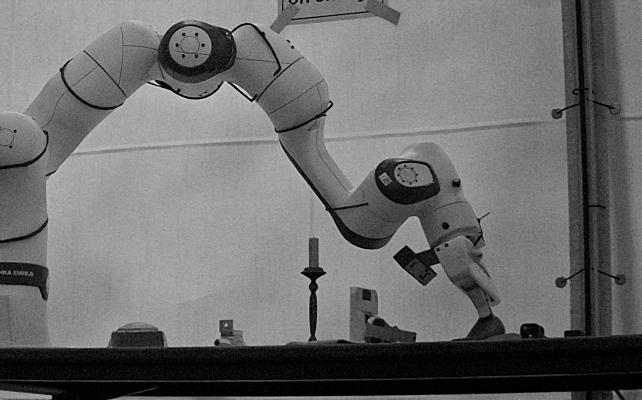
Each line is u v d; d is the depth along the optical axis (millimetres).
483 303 2547
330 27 2958
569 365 2039
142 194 3058
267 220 2926
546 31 2764
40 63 3231
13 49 3272
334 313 2824
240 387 2796
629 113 2660
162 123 3075
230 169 2985
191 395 2836
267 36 2691
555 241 2670
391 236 2681
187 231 2997
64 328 3068
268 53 2672
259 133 2975
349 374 2177
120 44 2703
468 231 2609
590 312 2582
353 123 2891
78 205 3118
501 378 2587
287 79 2655
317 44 2962
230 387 2805
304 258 2875
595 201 2618
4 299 2599
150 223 3036
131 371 2330
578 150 2684
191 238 2990
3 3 3309
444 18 2857
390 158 2639
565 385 2534
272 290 2889
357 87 2904
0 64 3278
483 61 2805
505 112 2765
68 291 3083
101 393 2640
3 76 3268
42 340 2610
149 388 2602
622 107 2668
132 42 2704
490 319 2548
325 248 2861
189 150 3035
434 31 2860
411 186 2595
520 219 2708
